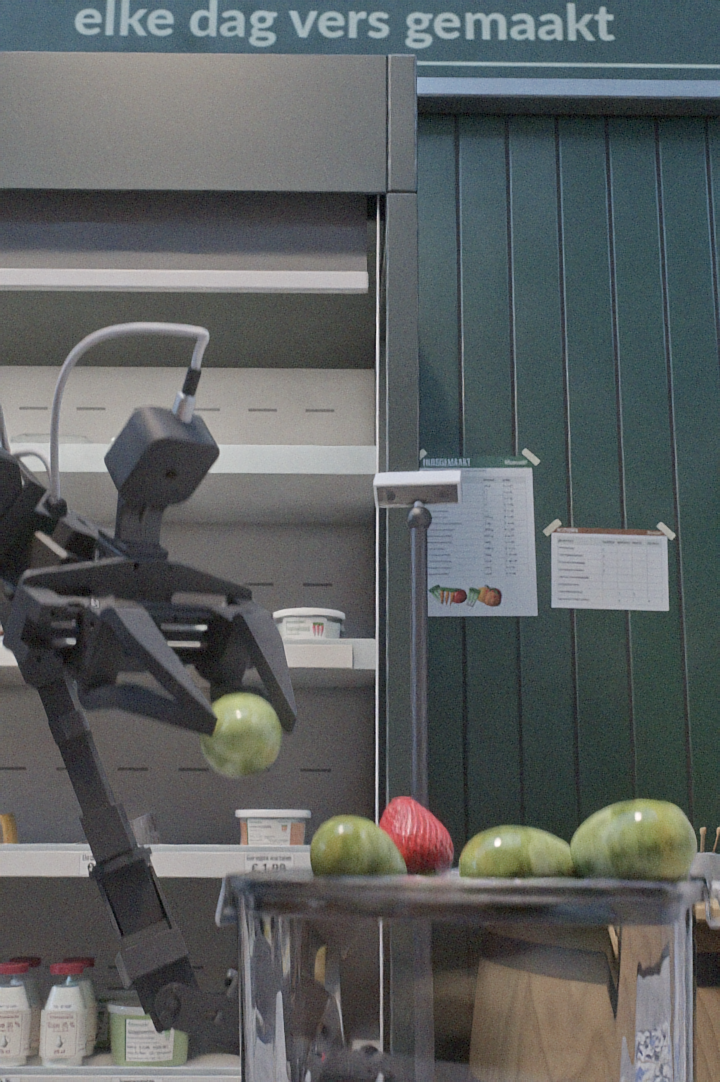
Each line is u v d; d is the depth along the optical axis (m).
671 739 2.220
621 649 2.254
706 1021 1.572
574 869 0.586
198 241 1.641
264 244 1.641
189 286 1.619
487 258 2.415
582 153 2.465
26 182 1.601
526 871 0.578
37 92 1.629
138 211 1.649
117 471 0.662
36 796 2.063
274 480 1.890
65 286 1.617
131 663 0.660
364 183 1.606
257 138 1.618
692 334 2.386
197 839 2.050
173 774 2.073
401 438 1.533
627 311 2.395
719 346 2.382
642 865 0.552
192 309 1.973
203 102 1.628
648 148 2.469
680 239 2.428
